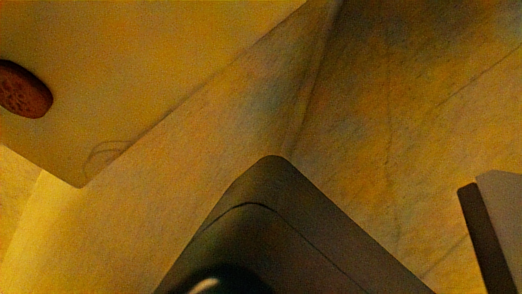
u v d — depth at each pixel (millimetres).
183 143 606
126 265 554
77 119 355
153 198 590
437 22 378
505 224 52
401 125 348
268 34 585
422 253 281
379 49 413
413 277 88
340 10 492
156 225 547
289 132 384
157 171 623
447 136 314
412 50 382
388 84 381
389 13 429
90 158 383
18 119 367
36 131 372
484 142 291
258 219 51
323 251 58
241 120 524
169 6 283
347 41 454
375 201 328
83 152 379
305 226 62
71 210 836
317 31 503
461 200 62
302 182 83
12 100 340
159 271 489
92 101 341
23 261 937
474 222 57
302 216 65
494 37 328
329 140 398
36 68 328
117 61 314
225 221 51
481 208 59
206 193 499
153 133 705
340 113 406
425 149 321
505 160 275
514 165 269
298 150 421
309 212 69
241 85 568
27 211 1132
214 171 510
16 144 388
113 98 336
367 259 72
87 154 380
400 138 342
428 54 366
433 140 320
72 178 405
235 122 532
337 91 425
